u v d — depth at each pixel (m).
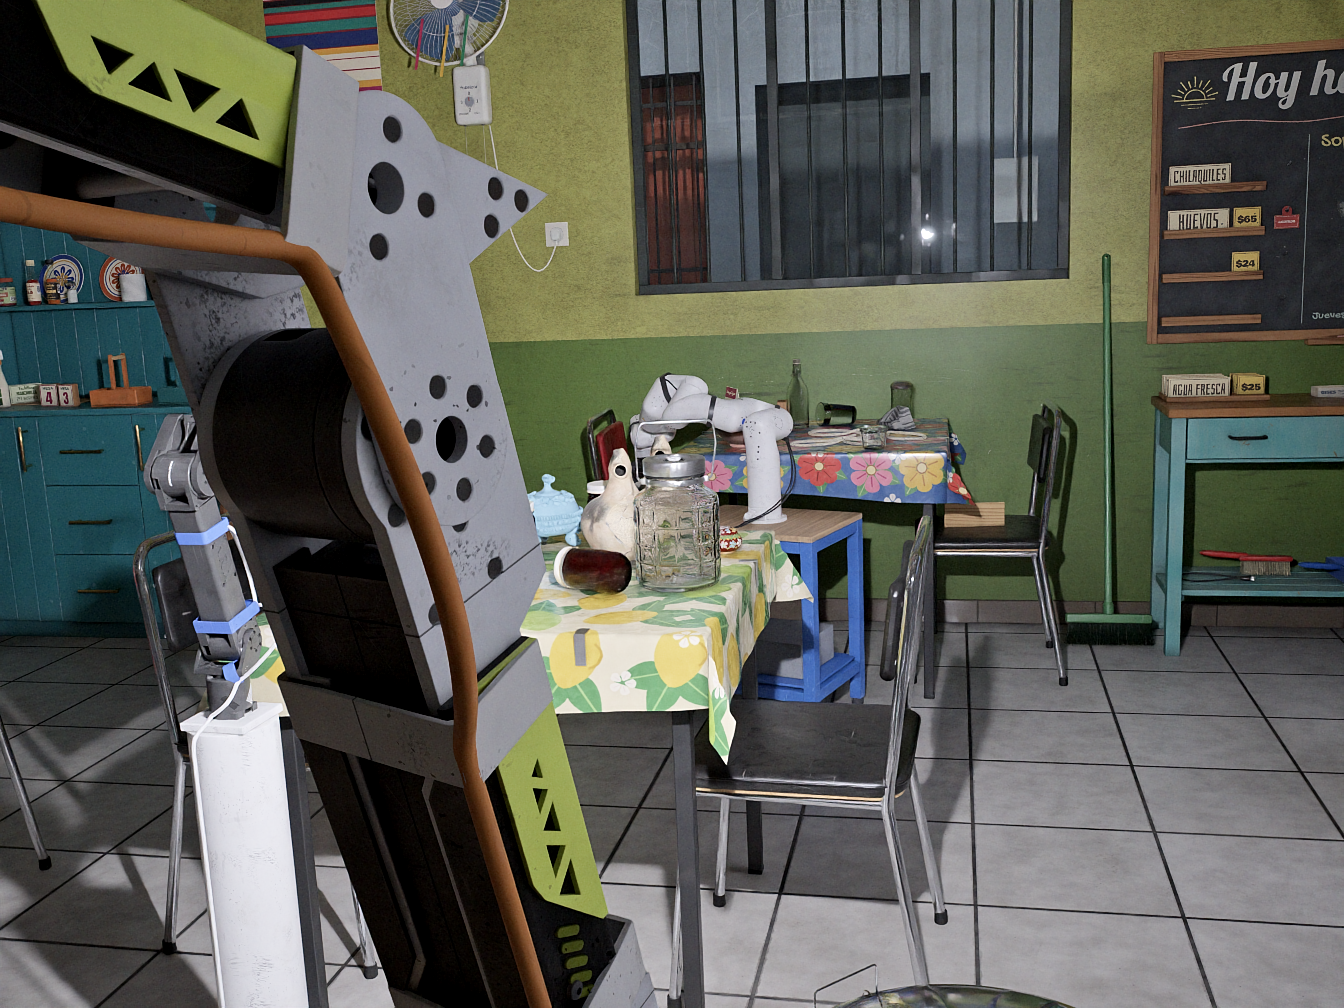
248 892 1.909
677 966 2.341
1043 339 4.493
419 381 0.323
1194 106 4.235
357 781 0.381
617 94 4.640
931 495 3.780
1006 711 3.808
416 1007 0.417
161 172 0.260
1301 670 4.050
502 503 0.361
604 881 2.869
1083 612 4.632
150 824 3.281
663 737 3.723
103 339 5.230
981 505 4.129
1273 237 4.259
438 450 0.344
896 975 2.445
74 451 4.833
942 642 4.505
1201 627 4.544
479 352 0.341
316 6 4.804
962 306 4.530
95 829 3.265
